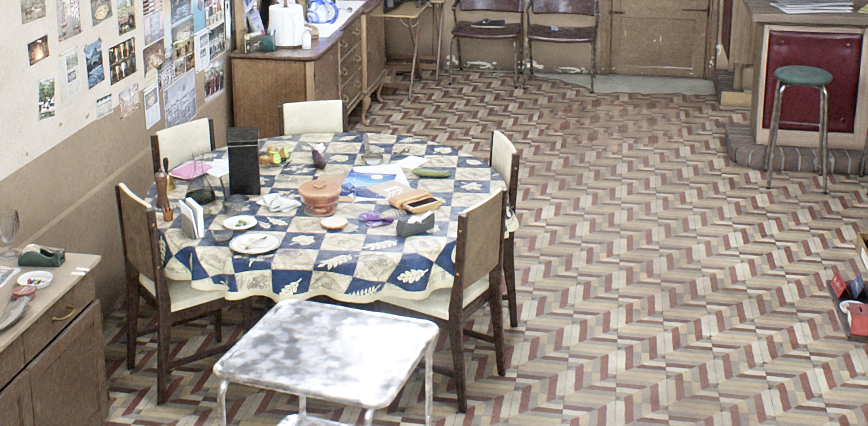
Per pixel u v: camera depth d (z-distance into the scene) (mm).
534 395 4432
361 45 7687
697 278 5452
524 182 6744
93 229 4899
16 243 4271
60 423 3812
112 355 4751
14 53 4202
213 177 4907
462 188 4765
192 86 5965
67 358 3842
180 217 4465
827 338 4870
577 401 4388
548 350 4778
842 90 6918
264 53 6428
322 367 3077
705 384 4507
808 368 4625
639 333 4919
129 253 4470
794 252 5744
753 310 5126
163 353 4336
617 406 4352
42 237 4464
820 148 6784
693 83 8879
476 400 4398
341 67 7185
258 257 4091
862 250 3528
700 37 8925
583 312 5113
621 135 7613
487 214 4265
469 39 9294
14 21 4192
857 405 4353
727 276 5474
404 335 3251
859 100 6916
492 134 5081
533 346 4812
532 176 6844
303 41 6510
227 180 4870
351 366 3082
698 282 5409
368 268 4053
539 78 9046
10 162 4205
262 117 6510
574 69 9184
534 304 5192
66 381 3842
